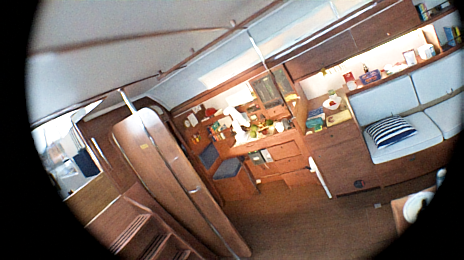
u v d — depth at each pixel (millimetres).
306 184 2396
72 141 2178
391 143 1629
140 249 1513
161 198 1956
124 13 496
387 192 1691
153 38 822
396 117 1831
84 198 1494
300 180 2361
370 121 2078
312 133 1816
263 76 2644
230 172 2725
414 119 1781
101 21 463
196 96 2497
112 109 2044
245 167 2898
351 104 2103
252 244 1931
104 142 1860
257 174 2947
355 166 1774
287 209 2182
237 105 3103
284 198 2377
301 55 2321
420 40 2004
